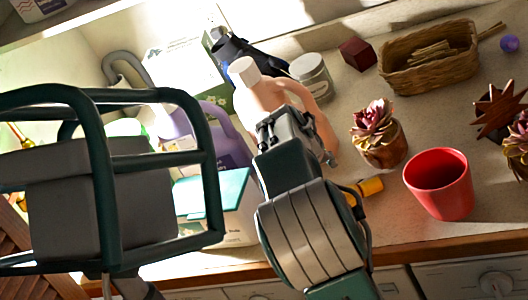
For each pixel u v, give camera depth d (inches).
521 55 60.11
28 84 77.41
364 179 59.17
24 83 76.93
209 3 79.00
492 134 54.99
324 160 47.81
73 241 26.10
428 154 52.50
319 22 76.31
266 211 30.70
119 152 26.53
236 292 62.41
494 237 48.78
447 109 60.04
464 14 68.08
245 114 62.55
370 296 30.57
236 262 59.93
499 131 54.50
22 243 57.95
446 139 57.63
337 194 29.86
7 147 72.77
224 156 65.66
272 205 30.82
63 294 60.53
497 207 50.41
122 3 62.98
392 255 52.52
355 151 62.18
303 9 75.91
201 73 73.98
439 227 51.76
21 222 58.20
